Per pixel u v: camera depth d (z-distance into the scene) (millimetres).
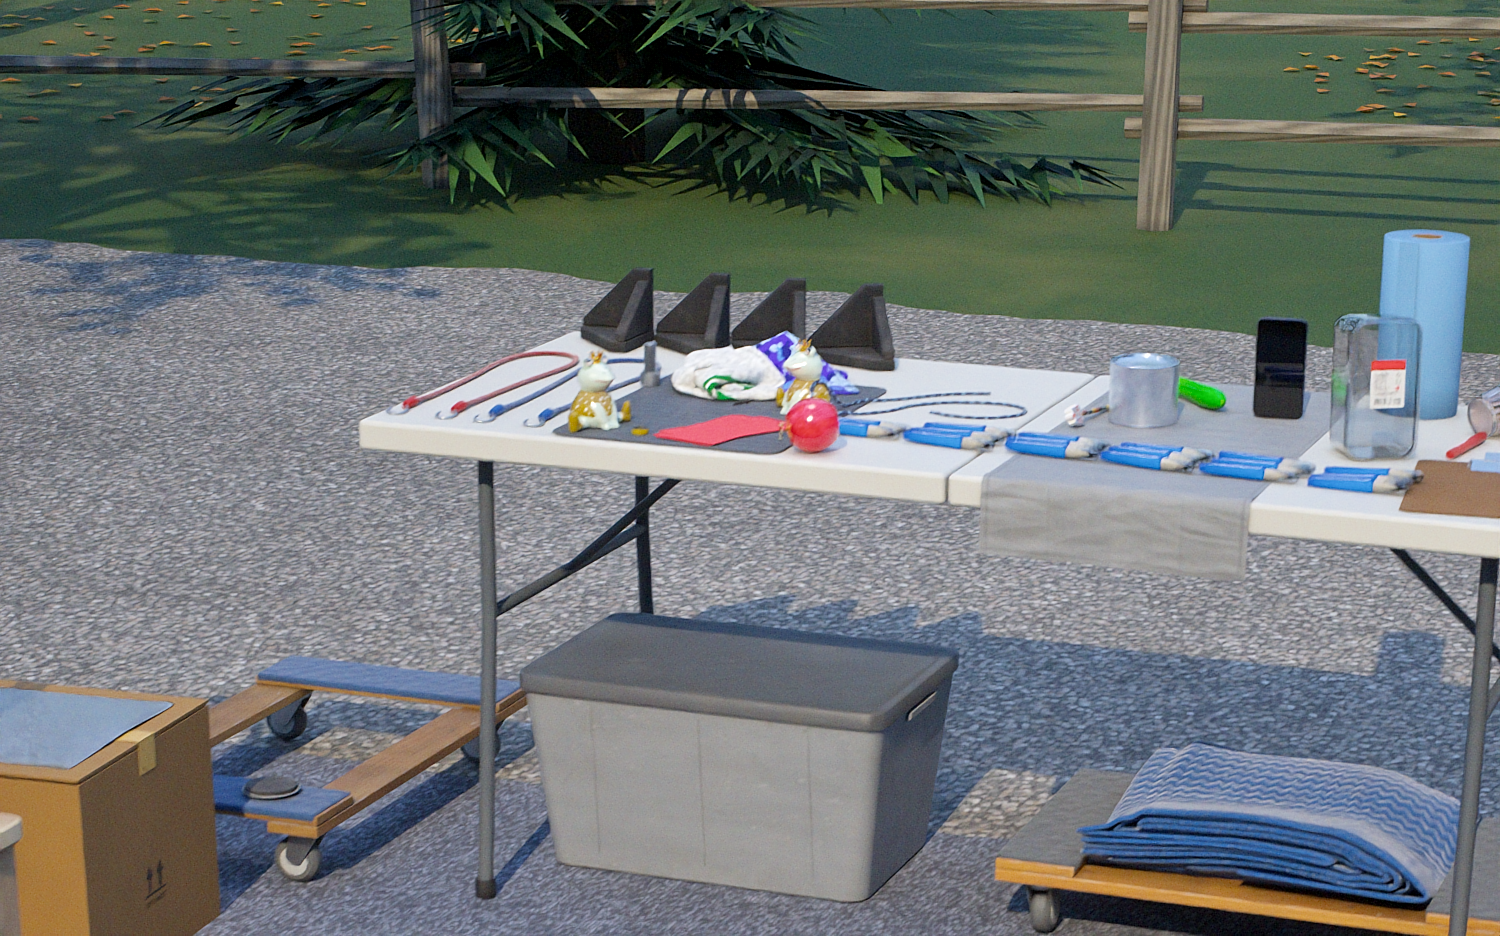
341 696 6159
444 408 5002
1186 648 6561
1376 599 6932
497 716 5681
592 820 5260
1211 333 9641
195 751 4942
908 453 4775
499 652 6447
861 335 5389
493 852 5155
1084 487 4601
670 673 5208
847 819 5112
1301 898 4904
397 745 5506
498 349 9231
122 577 6915
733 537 7316
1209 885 4949
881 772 5095
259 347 9202
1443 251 4963
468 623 6634
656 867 5261
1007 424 4968
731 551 7202
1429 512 4492
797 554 7188
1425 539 4472
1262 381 5018
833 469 4707
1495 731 6089
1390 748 5981
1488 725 6122
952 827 5534
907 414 5020
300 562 7053
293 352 9145
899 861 5310
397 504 7544
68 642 6460
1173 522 4570
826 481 4717
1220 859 4993
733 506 7581
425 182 12065
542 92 11950
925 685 5196
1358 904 4885
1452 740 6033
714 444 4788
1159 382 4932
